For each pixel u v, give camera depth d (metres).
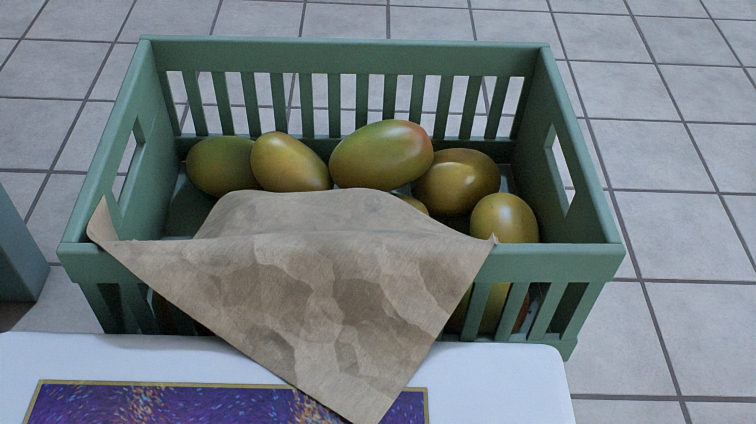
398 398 0.494
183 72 0.758
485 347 0.530
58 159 1.145
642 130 1.272
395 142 0.720
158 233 0.759
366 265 0.523
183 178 0.839
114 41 1.397
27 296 0.928
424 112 1.281
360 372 0.506
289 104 1.279
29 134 1.184
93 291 0.558
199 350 0.515
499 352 0.526
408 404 0.491
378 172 0.720
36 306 0.938
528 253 0.536
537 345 0.536
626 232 1.089
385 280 0.523
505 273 0.555
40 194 1.087
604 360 0.920
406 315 0.522
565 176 1.173
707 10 1.601
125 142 0.638
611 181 1.169
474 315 0.609
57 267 0.986
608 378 0.901
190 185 0.831
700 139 1.262
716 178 1.188
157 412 0.477
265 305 0.519
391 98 0.798
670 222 1.108
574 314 0.614
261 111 1.258
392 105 0.806
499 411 0.492
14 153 1.149
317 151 0.856
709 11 1.596
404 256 0.527
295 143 0.745
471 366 0.516
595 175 0.601
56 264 0.991
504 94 0.799
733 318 0.979
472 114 0.822
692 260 1.052
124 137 0.635
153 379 0.496
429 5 1.555
